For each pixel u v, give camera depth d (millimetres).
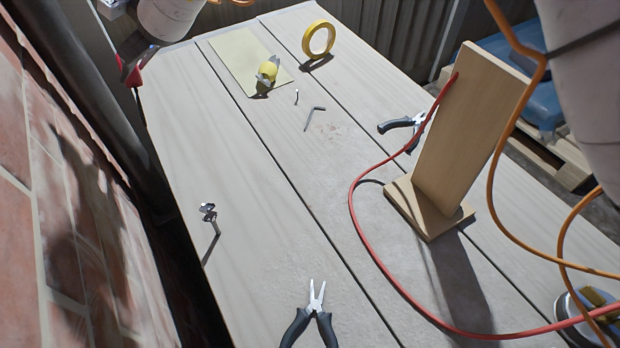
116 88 1121
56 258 341
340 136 801
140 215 840
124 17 1011
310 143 789
